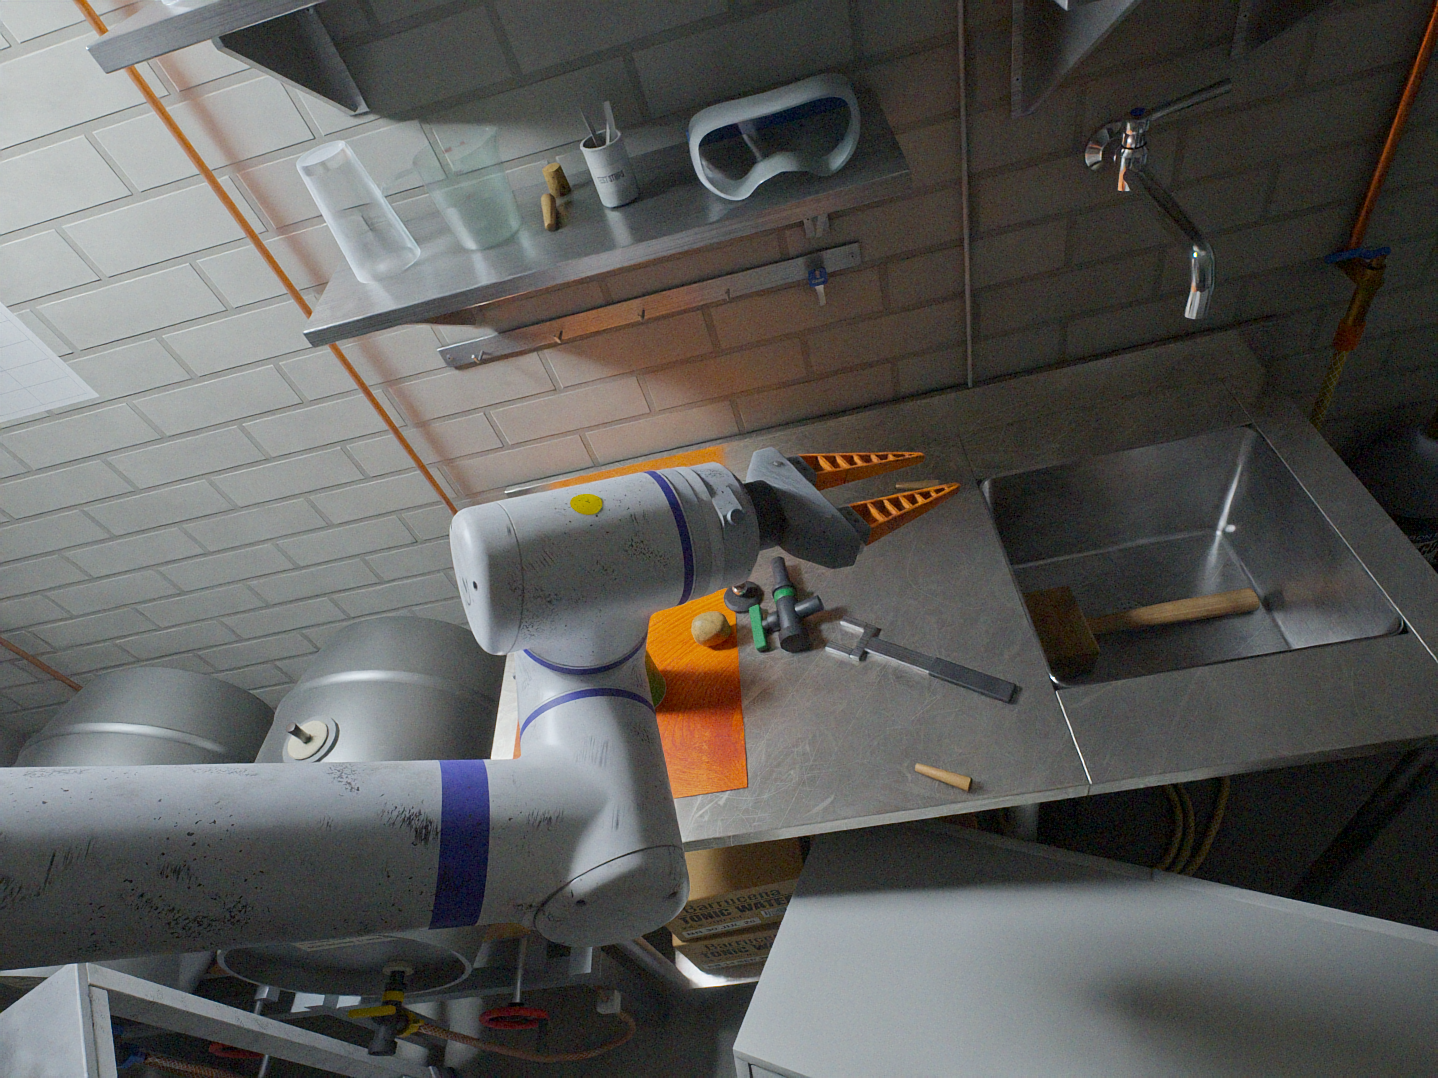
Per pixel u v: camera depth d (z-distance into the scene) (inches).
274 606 56.10
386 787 18.10
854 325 41.18
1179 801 63.54
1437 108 34.41
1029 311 41.02
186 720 52.92
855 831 40.06
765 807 34.63
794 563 43.07
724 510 21.35
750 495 23.05
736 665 39.67
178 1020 41.76
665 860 19.24
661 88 32.46
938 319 41.14
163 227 35.78
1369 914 55.80
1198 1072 28.73
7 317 38.66
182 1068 54.13
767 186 29.35
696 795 35.78
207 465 46.23
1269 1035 29.57
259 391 42.57
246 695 57.58
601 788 19.88
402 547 52.16
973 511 42.33
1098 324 41.80
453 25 30.49
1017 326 41.66
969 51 31.95
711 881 48.32
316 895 16.72
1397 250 39.38
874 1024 31.49
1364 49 32.55
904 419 45.29
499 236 31.41
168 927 15.81
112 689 53.27
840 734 35.97
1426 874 56.47
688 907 48.72
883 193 28.05
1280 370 44.58
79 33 30.14
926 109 33.51
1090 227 37.76
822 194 28.00
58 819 15.41
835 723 36.38
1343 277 40.37
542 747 21.11
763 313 40.41
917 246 38.08
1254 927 33.33
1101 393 44.53
